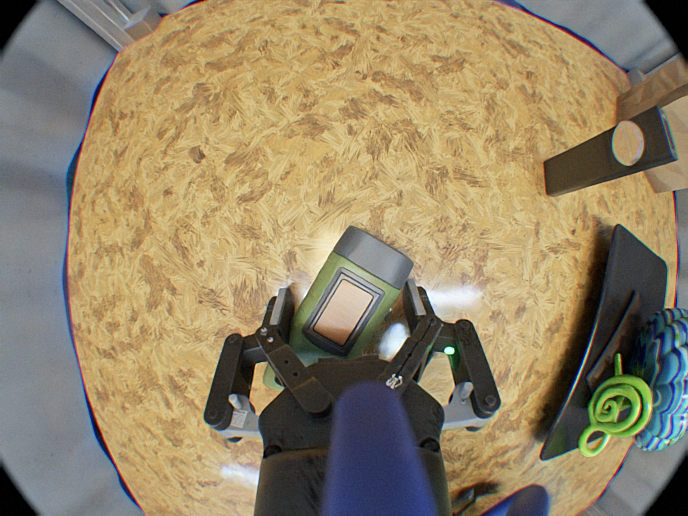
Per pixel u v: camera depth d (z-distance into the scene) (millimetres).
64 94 149
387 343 191
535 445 184
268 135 194
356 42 190
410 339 123
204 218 197
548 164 175
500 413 187
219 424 93
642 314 165
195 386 199
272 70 194
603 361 168
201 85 197
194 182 197
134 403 203
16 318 121
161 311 199
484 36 184
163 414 201
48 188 172
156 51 201
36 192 151
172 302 199
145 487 207
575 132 181
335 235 192
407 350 117
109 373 205
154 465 204
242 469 198
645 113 57
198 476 201
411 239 190
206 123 197
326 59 192
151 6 168
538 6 161
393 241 191
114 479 198
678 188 118
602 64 173
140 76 201
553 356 184
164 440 202
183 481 202
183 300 198
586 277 182
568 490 179
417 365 109
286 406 103
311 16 192
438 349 139
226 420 97
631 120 71
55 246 188
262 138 194
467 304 188
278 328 150
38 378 132
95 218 204
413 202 190
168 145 199
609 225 180
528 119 184
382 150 190
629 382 119
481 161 187
